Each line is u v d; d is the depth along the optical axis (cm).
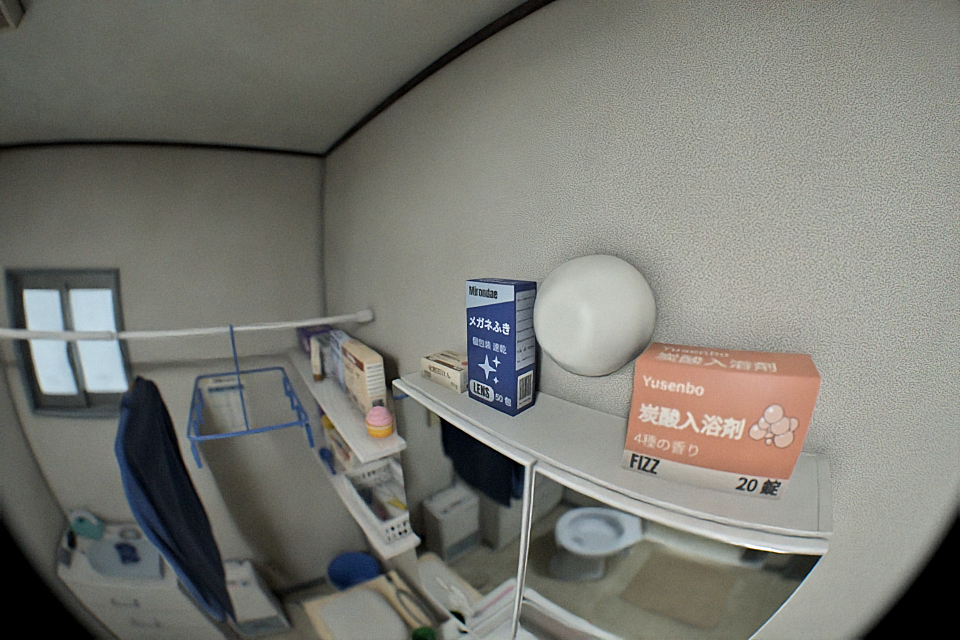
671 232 32.1
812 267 20.4
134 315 74.4
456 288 60.4
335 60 60.0
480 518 33.5
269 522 96.7
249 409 102.6
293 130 98.1
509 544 29.5
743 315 25.8
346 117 92.8
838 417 15.8
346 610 62.2
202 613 34.9
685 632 11.2
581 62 39.7
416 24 50.9
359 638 50.1
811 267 20.5
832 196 18.6
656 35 31.3
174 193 87.4
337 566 108.6
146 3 25.0
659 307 33.0
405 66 66.1
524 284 39.3
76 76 29.0
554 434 33.1
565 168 42.6
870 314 15.0
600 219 38.8
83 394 53.2
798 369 16.3
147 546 41.2
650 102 33.0
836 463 14.3
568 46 41.0
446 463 38.7
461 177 59.2
